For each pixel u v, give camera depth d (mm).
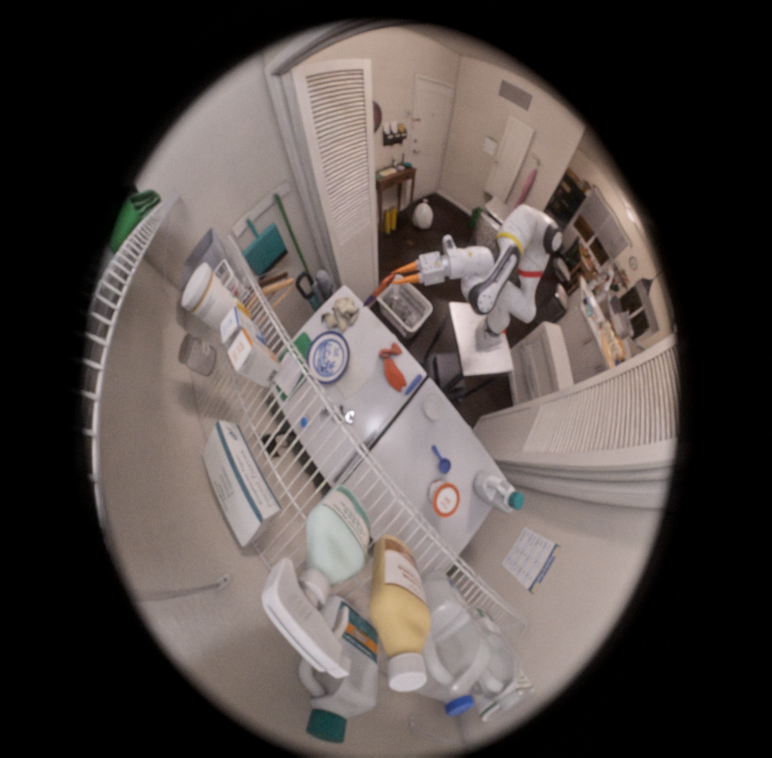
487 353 937
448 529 725
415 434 813
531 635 177
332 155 536
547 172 760
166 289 326
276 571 94
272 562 324
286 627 65
